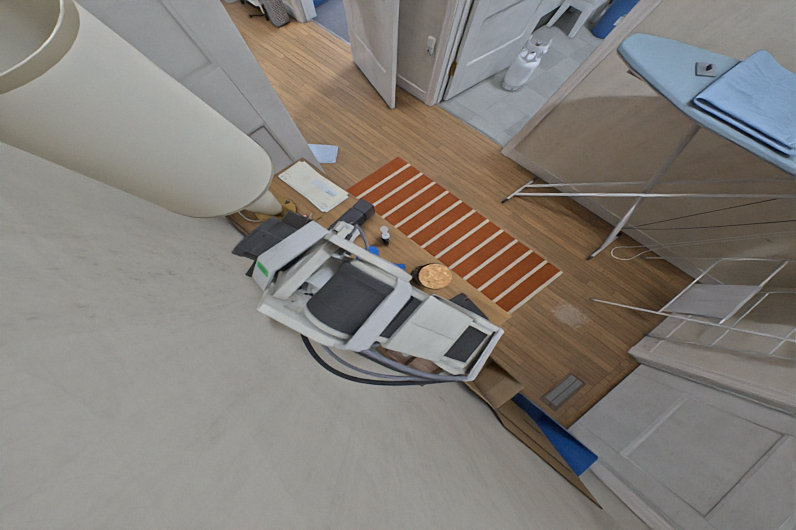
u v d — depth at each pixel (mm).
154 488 123
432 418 456
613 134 1012
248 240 133
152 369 174
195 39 387
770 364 868
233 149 295
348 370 387
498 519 315
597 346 1267
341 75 1661
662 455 890
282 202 591
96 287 200
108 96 180
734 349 912
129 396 150
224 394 196
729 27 624
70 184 300
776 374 835
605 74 868
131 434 135
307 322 117
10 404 114
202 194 301
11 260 171
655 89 629
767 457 736
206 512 128
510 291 1329
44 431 114
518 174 1484
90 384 141
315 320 113
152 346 189
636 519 744
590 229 1404
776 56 614
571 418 1197
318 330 114
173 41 376
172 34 369
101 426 129
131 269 246
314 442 217
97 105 178
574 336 1279
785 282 1045
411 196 1458
